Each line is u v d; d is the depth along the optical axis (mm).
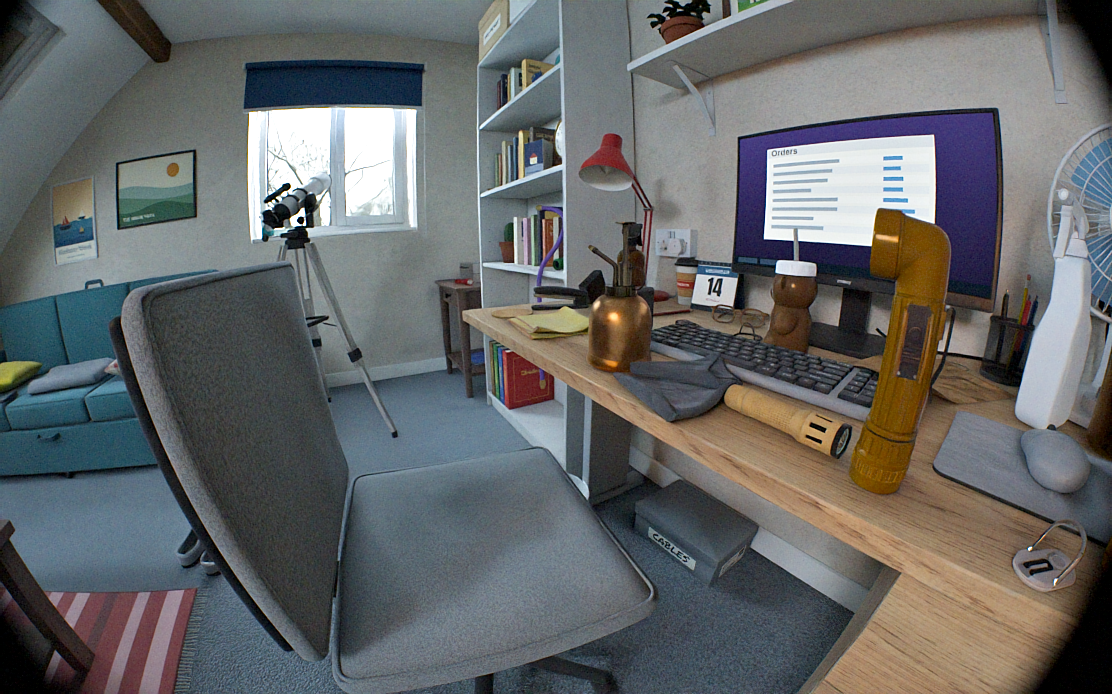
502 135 1793
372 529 518
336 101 1924
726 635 664
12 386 747
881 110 524
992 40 270
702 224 1029
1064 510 95
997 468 170
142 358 176
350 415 1890
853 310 598
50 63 593
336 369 2280
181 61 1358
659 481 1301
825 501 207
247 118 1688
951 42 344
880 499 193
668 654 643
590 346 516
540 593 418
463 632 357
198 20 1203
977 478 171
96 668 282
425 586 417
